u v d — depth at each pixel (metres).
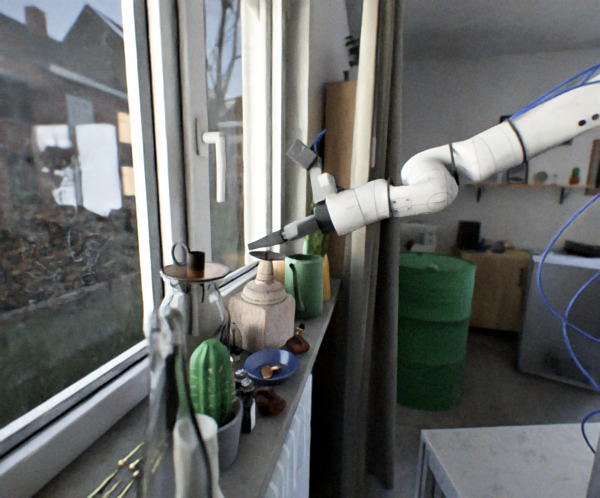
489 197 3.052
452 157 0.488
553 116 0.428
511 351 2.628
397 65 1.093
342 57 2.127
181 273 0.463
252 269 1.011
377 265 1.182
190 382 0.400
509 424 1.785
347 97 1.432
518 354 2.408
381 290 1.257
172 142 0.569
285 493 0.661
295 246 1.292
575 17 2.221
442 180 0.471
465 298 1.813
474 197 3.083
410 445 1.624
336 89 1.438
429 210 0.502
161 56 0.531
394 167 1.146
